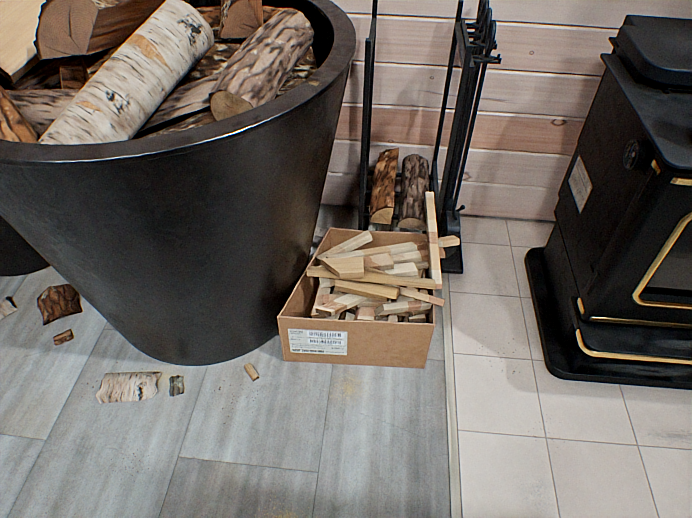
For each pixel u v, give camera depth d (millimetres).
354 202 1623
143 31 752
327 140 896
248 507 990
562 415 1127
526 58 1231
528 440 1086
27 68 914
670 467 1042
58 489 1006
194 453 1065
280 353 1244
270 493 1009
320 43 1075
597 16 1141
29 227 777
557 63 1231
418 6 1169
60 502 989
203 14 1070
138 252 796
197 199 732
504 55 1231
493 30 942
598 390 1171
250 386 1179
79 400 1147
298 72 971
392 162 1370
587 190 1041
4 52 880
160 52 750
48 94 852
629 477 1028
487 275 1426
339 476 1035
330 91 787
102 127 704
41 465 1040
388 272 1168
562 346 1221
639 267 873
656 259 851
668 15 1121
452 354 1240
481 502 995
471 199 1565
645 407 1140
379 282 1108
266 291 1059
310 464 1052
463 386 1178
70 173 639
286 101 725
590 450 1069
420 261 1209
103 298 957
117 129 720
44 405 1137
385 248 1218
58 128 684
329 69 798
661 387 1172
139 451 1066
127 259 810
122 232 749
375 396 1164
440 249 1209
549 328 1259
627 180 872
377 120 1400
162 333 1050
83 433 1092
